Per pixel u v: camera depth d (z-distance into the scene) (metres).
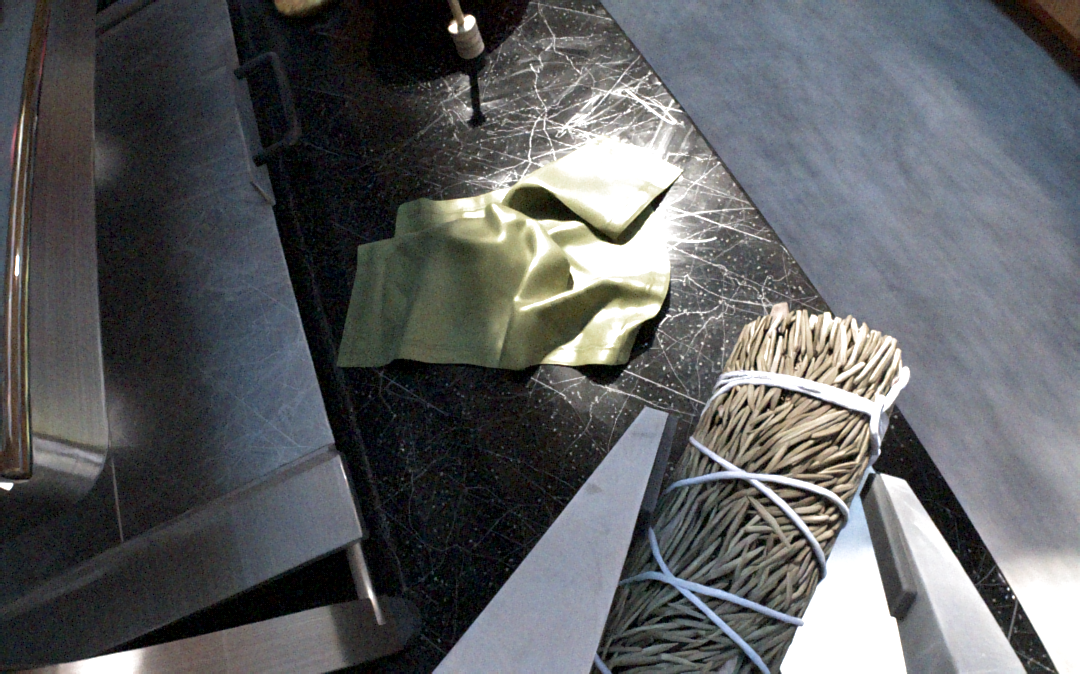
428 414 0.349
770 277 0.338
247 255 0.355
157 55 0.456
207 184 0.385
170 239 0.374
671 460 0.313
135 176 0.405
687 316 0.339
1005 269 1.158
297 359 0.321
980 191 1.227
